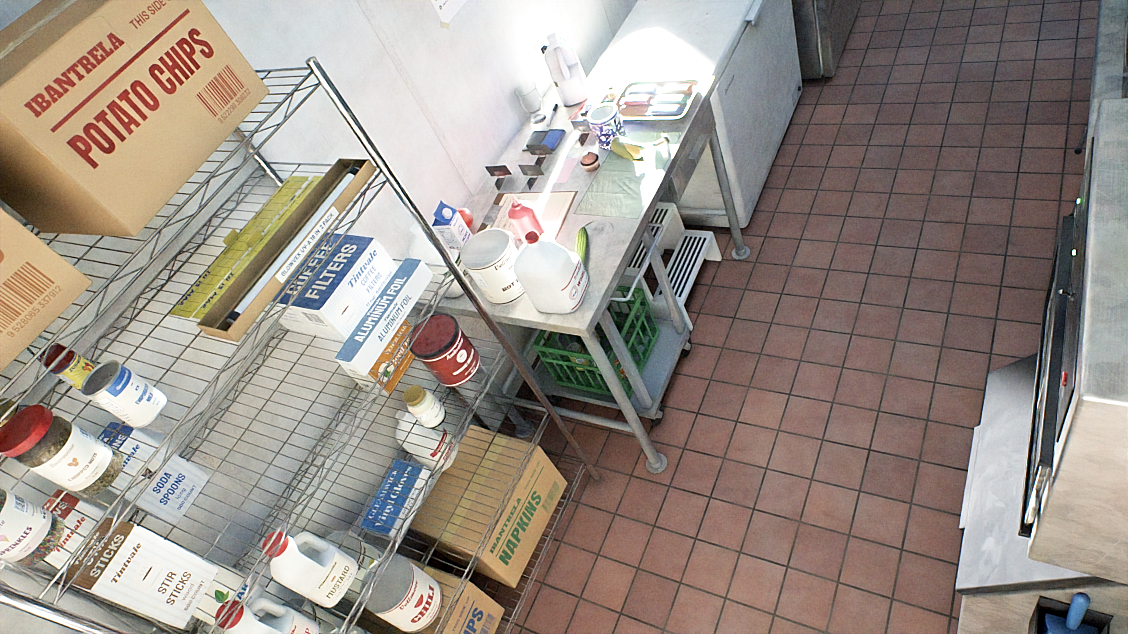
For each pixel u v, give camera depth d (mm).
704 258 3272
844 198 3225
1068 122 3081
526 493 2352
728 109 2861
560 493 2538
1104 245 946
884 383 2592
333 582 1696
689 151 2477
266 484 1993
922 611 2096
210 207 1752
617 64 2941
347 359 1663
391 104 2205
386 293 1772
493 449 2422
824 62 3685
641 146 2376
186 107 1268
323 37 1965
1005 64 3433
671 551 2456
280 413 2003
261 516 1992
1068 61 3310
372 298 1840
